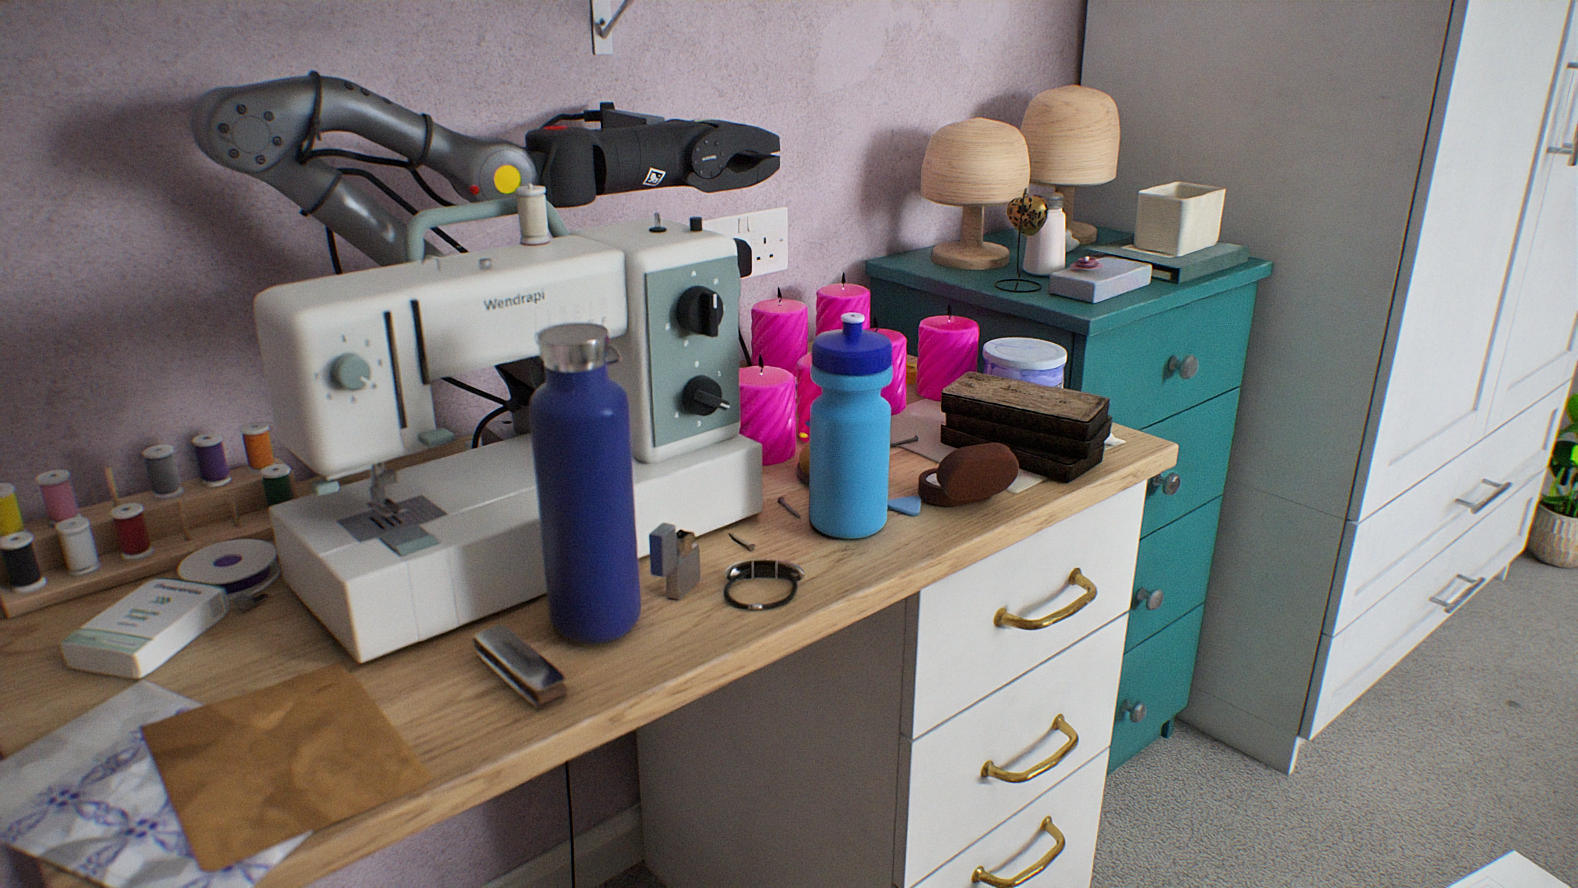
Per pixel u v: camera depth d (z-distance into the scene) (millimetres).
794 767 1313
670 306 983
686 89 1374
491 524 919
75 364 1027
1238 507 1832
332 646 895
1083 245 1728
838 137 1559
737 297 1030
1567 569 2534
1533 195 1783
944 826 1229
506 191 1063
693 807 1532
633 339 983
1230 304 1618
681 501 1027
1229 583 1882
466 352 886
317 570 880
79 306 1015
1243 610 1875
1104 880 1676
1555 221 1928
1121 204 1849
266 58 1056
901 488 1166
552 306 924
